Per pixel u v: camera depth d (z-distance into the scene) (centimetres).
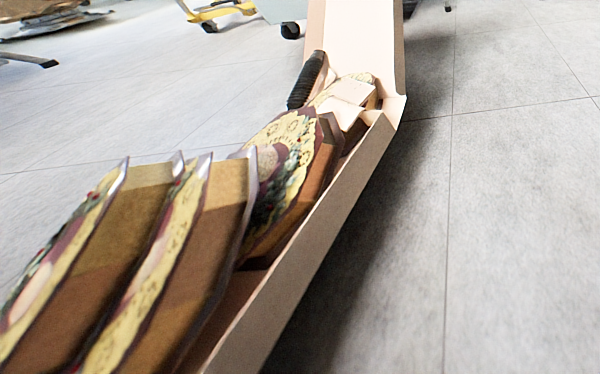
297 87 53.9
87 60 108.8
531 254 31.7
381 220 37.2
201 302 22.6
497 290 29.0
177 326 21.6
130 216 25.6
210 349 24.1
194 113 66.0
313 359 25.8
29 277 25.0
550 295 28.2
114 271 23.2
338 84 54.6
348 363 25.3
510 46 80.3
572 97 56.4
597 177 39.6
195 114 65.6
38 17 153.8
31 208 45.4
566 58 70.7
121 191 26.3
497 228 34.7
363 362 25.3
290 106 51.3
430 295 29.2
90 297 22.1
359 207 39.3
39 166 54.6
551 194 38.0
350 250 34.2
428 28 100.6
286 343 27.0
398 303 28.9
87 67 101.8
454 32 94.5
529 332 25.9
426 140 49.8
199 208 24.0
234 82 78.4
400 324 27.4
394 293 29.7
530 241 32.9
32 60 102.1
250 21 135.2
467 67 72.0
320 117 42.3
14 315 21.9
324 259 33.6
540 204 36.9
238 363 20.6
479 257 32.0
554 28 88.6
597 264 30.1
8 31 175.0
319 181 34.5
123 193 26.3
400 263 32.3
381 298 29.5
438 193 40.0
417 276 30.9
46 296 20.3
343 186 32.8
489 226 35.0
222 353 19.9
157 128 62.1
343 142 39.0
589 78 61.7
